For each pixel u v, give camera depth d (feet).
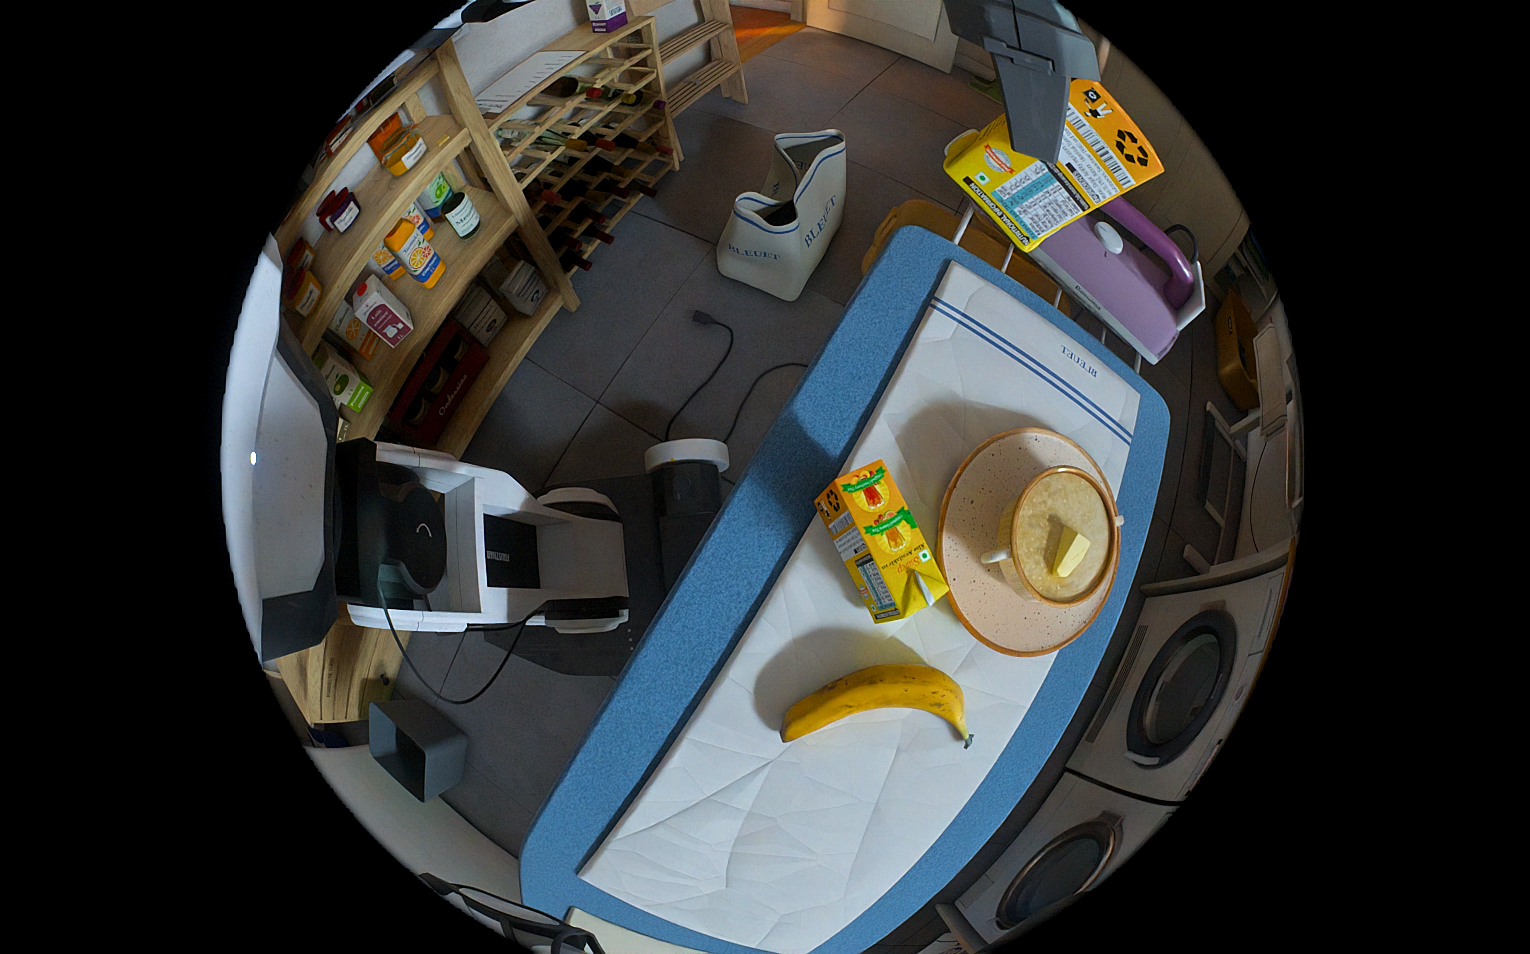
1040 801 3.619
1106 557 1.110
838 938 0.967
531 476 4.483
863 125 5.594
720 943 0.964
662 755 1.174
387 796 2.576
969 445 1.363
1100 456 1.355
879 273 1.503
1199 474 4.450
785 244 3.962
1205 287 5.221
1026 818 3.573
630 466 4.503
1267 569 1.925
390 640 3.693
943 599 1.265
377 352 3.012
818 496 1.341
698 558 1.306
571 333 4.828
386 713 3.007
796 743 1.177
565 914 0.966
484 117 2.621
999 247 4.158
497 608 1.484
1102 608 1.249
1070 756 3.740
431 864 1.983
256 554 0.405
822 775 1.152
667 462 3.867
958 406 1.389
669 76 5.019
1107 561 1.105
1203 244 4.465
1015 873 2.870
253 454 0.418
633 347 4.778
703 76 4.867
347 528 0.925
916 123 5.648
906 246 1.532
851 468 1.346
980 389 1.403
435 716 3.729
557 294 4.509
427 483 1.528
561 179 3.833
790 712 1.151
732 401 4.641
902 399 1.391
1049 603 1.074
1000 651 1.170
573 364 4.745
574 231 4.529
